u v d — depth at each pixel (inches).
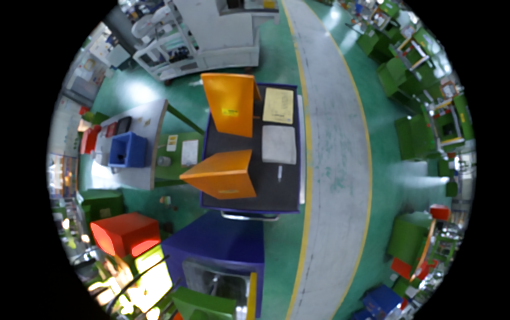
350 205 48.78
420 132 33.39
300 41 61.25
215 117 16.51
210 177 9.52
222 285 14.61
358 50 63.13
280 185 18.61
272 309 41.39
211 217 38.55
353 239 46.60
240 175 9.68
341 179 50.23
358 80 57.57
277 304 42.03
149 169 18.46
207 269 15.23
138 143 16.71
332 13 76.48
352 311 37.01
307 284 43.86
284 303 42.09
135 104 56.12
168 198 47.60
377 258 44.01
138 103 56.09
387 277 40.23
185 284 16.32
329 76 57.04
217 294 14.26
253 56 46.51
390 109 55.66
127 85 59.74
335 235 47.18
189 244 20.30
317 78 56.58
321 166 50.92
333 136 52.53
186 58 39.35
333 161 51.18
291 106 20.09
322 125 53.12
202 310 7.43
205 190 13.04
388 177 50.13
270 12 24.26
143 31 18.79
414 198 47.93
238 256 19.29
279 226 48.08
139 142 16.96
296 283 44.10
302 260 45.89
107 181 49.47
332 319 37.09
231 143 19.35
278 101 20.20
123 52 39.06
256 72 56.69
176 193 49.48
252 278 13.60
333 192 49.59
